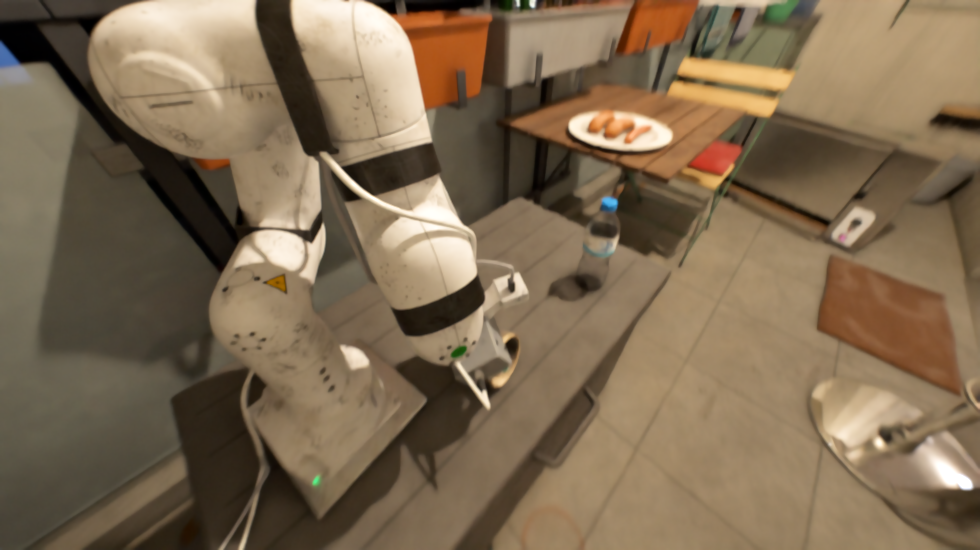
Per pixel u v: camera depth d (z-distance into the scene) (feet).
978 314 4.219
